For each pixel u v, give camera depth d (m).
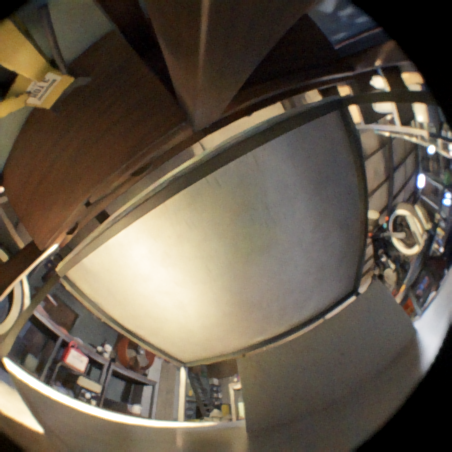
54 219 0.460
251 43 0.069
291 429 0.069
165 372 3.373
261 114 2.609
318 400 0.123
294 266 0.641
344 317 0.230
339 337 0.205
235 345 0.958
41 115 0.303
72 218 0.474
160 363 3.473
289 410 0.141
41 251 0.533
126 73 0.279
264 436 0.079
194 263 0.635
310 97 2.251
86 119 0.330
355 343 0.164
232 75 0.133
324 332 0.242
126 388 2.520
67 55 0.218
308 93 2.210
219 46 0.067
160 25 0.067
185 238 0.588
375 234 1.146
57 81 0.107
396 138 2.055
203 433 0.181
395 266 0.852
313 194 0.499
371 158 2.750
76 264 0.619
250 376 0.264
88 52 0.228
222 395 5.064
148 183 3.281
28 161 0.366
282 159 0.457
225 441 0.093
